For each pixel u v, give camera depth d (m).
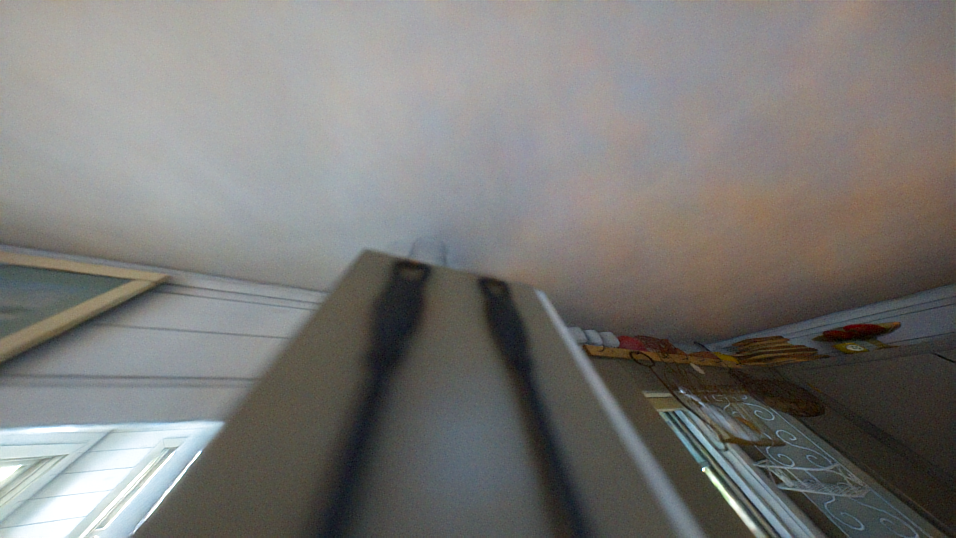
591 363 0.610
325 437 0.116
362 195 0.462
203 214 0.479
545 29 0.281
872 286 0.976
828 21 0.289
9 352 0.370
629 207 0.529
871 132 0.413
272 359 0.138
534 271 0.731
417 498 0.110
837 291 0.999
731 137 0.406
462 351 0.202
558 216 0.540
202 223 0.498
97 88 0.303
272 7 0.255
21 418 0.331
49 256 0.536
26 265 0.478
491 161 0.418
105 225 0.488
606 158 0.426
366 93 0.324
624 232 0.600
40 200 0.432
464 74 0.313
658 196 0.507
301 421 0.118
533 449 0.151
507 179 0.451
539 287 0.820
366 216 0.508
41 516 1.317
